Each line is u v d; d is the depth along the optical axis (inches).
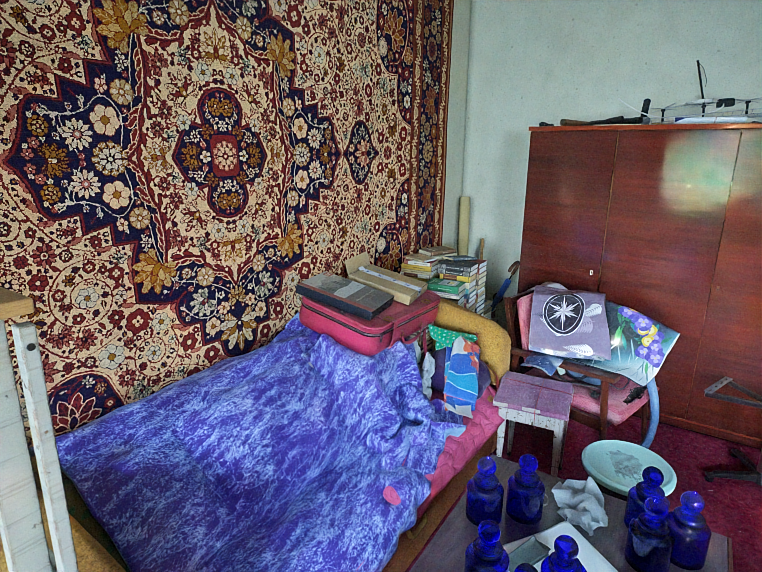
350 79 96.61
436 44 123.06
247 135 77.18
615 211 107.94
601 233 109.67
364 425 75.74
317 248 96.12
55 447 25.36
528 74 133.28
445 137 135.01
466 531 56.76
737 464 98.75
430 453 73.39
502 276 150.83
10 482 24.69
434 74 124.31
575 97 128.27
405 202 121.56
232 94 73.70
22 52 50.97
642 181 103.75
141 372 68.34
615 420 89.53
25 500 25.41
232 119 74.34
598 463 71.05
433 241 139.03
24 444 24.96
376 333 77.97
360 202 105.72
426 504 68.48
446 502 81.71
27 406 24.47
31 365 23.82
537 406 84.34
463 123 144.68
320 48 88.27
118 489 50.67
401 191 119.20
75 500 49.40
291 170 87.01
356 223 105.46
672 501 88.47
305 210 91.63
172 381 72.87
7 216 52.02
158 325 69.55
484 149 144.73
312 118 89.20
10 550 25.19
